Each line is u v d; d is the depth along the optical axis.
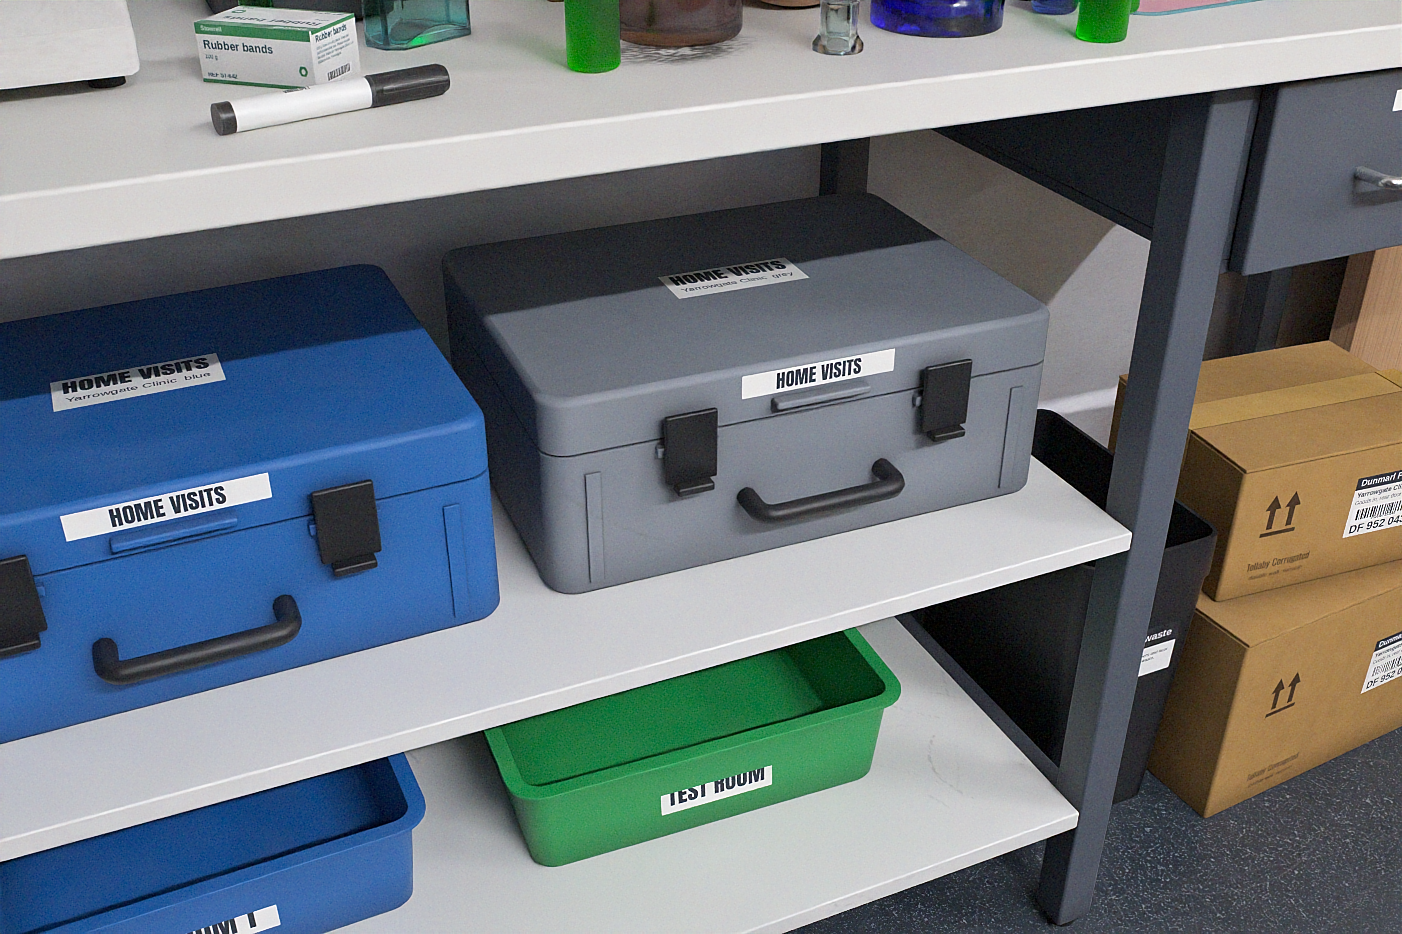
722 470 1.081
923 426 1.122
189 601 0.943
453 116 0.773
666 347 1.076
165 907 1.083
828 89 0.821
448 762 1.387
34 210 0.670
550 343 1.082
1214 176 1.016
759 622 1.058
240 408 0.989
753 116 0.806
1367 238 1.095
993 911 1.441
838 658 1.410
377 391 1.012
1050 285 1.808
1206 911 1.439
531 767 1.377
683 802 1.276
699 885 1.249
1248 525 1.451
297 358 1.059
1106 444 1.993
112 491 0.891
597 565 1.075
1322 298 2.038
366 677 1.000
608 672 1.006
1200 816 1.558
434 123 0.761
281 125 0.759
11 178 0.684
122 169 0.695
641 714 1.446
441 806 1.334
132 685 0.954
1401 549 1.555
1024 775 1.372
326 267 1.402
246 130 0.749
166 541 0.915
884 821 1.318
